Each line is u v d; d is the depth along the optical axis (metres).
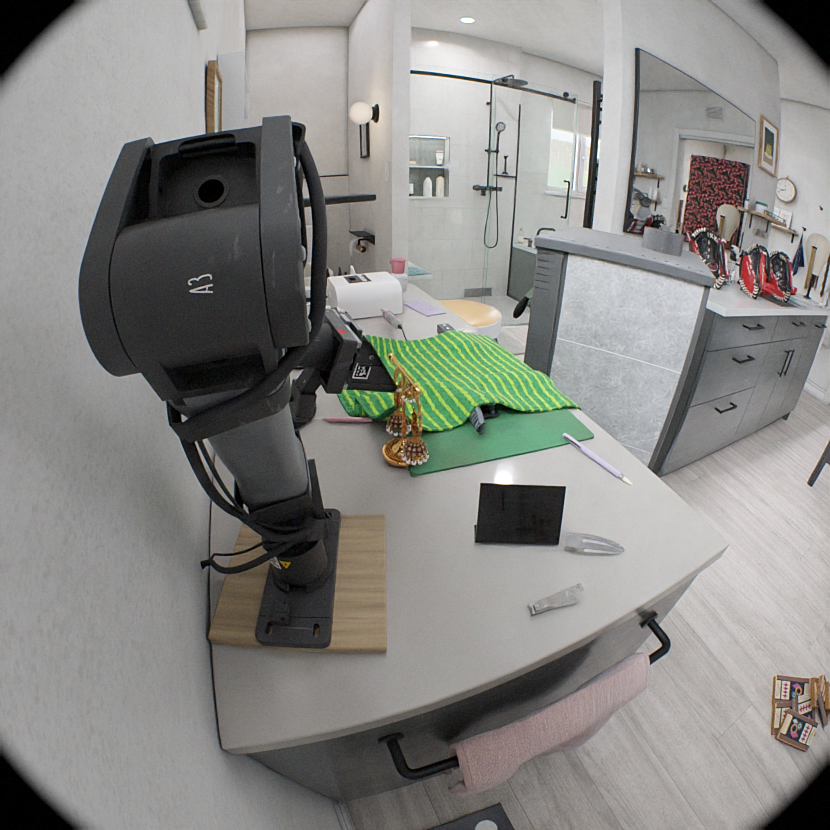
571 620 0.383
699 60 1.181
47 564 0.136
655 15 1.011
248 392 0.165
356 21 2.107
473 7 1.940
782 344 1.506
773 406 1.814
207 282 0.123
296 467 0.289
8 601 0.096
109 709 0.138
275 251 0.128
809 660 0.790
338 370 0.462
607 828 0.558
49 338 0.171
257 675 0.324
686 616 1.076
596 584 0.421
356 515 0.503
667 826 0.510
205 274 0.122
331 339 0.466
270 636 0.344
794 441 1.911
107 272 0.111
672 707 0.820
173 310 0.122
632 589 0.410
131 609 0.213
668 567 0.431
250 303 0.131
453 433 0.670
